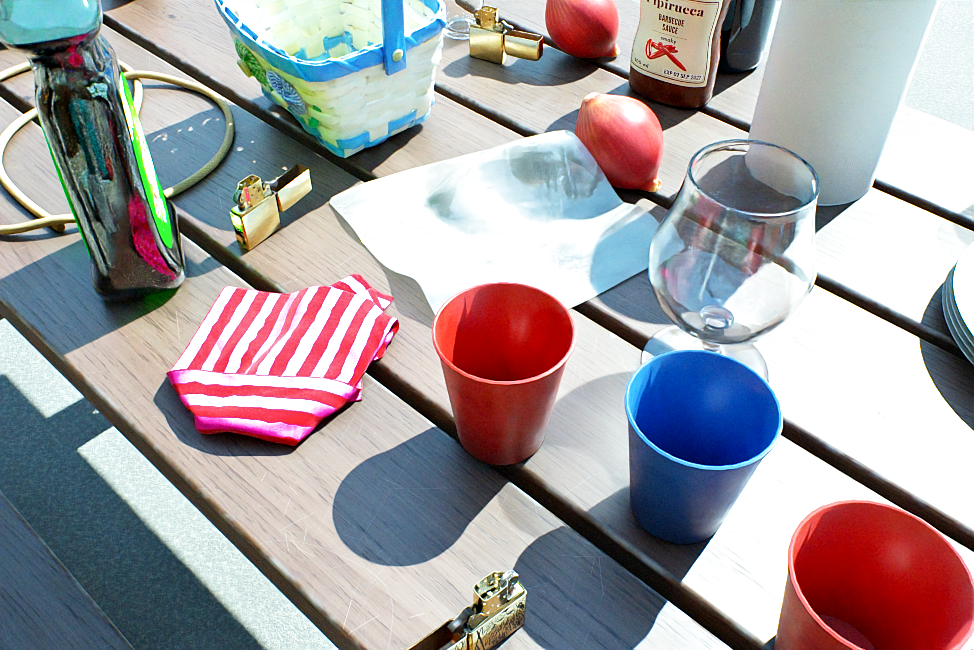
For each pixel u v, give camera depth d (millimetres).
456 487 556
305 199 760
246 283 687
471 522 538
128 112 598
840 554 464
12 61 919
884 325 659
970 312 626
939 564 431
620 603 502
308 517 540
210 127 836
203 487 555
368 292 665
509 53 907
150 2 1014
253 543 529
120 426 611
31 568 838
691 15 798
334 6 867
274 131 832
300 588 508
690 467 456
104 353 633
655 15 817
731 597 505
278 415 572
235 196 682
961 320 626
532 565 518
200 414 574
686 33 812
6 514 879
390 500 549
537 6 1013
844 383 618
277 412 573
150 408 599
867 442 583
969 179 787
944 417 598
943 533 551
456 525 537
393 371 624
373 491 553
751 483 560
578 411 599
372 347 617
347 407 600
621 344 643
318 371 604
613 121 726
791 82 706
